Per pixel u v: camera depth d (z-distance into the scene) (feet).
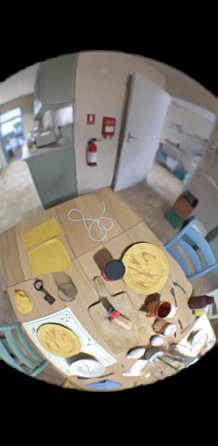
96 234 1.948
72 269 1.561
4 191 6.136
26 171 7.679
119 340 0.881
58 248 1.711
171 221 5.170
